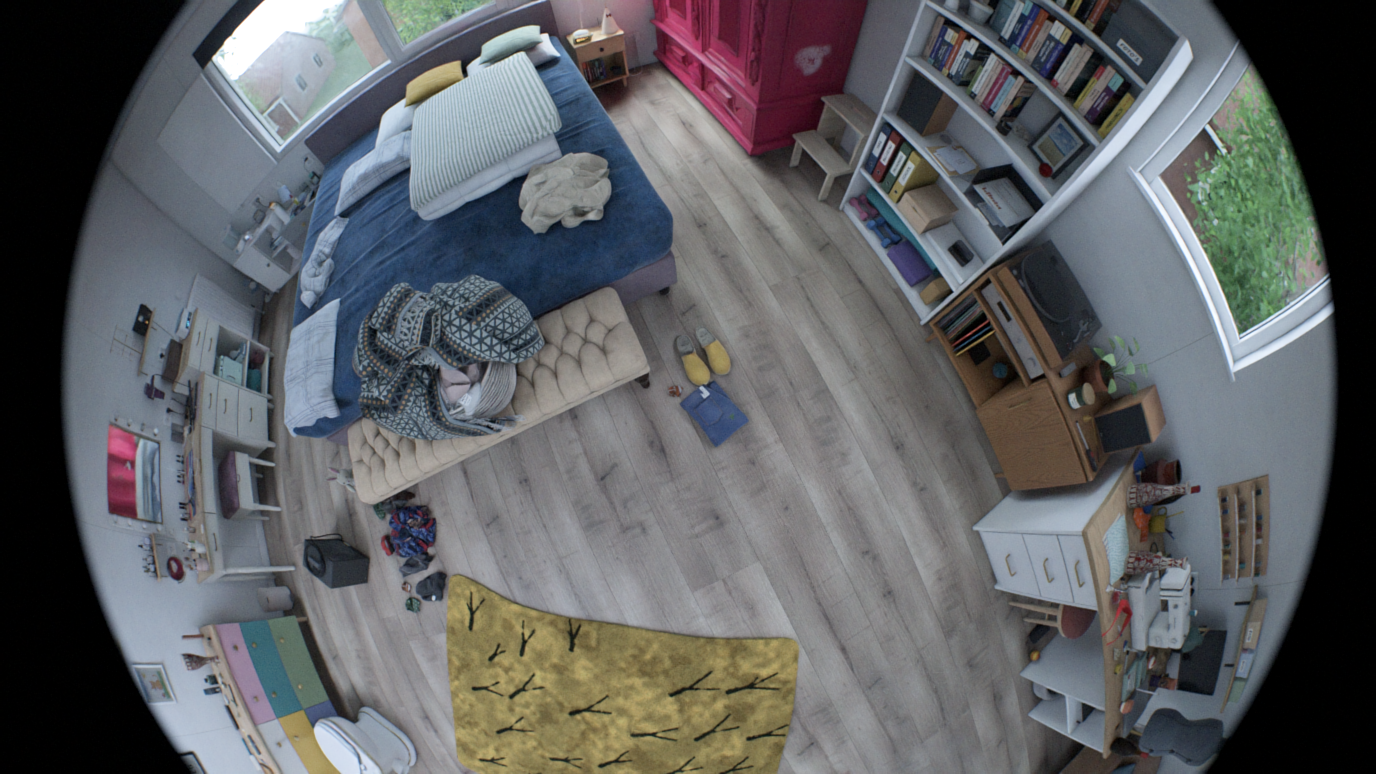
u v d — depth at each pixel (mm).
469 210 1352
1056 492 1191
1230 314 373
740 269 1907
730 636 1419
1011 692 1202
